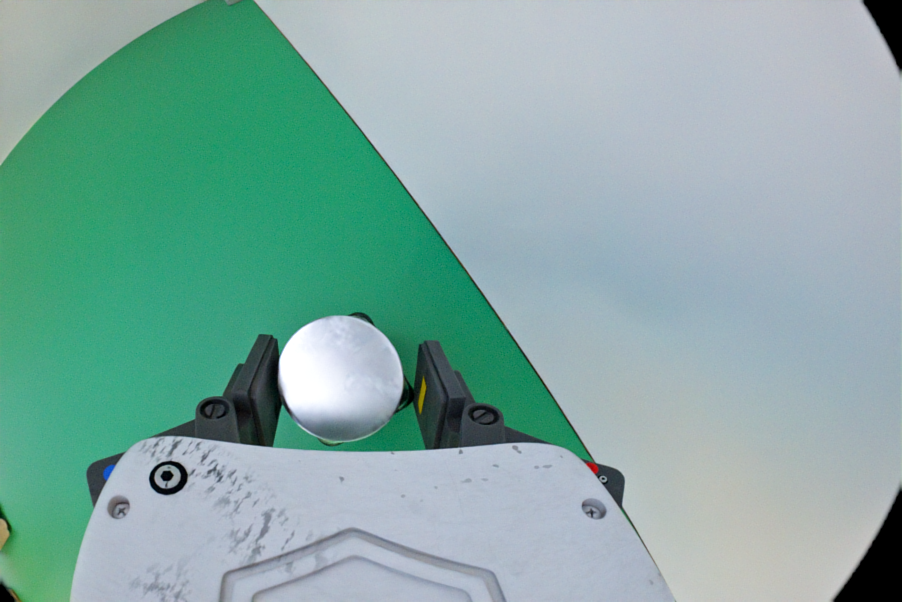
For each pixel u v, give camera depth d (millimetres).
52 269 186
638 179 94
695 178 74
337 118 278
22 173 197
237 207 239
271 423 103
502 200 170
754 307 70
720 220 73
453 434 93
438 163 203
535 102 114
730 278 77
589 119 98
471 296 247
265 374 100
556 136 116
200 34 300
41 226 192
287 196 248
